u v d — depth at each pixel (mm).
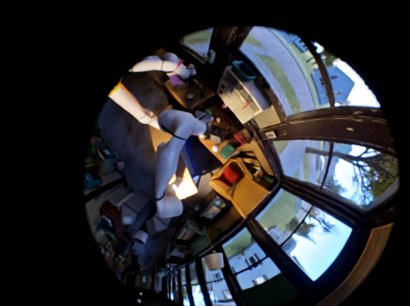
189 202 1518
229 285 455
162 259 1314
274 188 1297
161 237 1270
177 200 215
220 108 584
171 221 1378
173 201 199
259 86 256
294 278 256
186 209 1496
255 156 1367
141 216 810
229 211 1683
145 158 685
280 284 274
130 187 554
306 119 264
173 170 153
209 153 1379
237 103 404
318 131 256
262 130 679
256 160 1482
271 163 1033
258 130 727
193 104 383
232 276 616
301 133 379
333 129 160
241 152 1697
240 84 234
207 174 1523
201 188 1563
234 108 478
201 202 1677
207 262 589
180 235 1162
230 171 1215
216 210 1421
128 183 505
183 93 268
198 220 1807
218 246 1154
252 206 1031
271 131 582
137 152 526
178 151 143
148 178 831
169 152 117
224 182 1256
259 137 781
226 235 1208
